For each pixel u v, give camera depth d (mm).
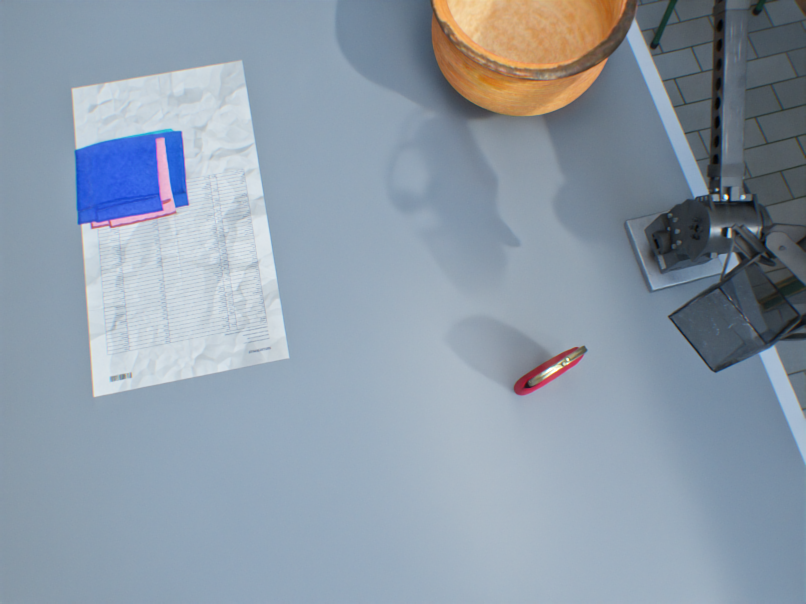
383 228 1032
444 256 1020
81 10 1143
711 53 2019
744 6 818
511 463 930
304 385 958
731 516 914
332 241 1024
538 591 882
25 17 1137
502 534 903
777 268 1817
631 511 914
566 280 1011
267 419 943
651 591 884
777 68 2007
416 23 1145
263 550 892
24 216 1029
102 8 1144
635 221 1023
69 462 922
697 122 1948
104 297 992
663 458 935
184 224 1029
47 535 894
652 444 941
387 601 876
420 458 930
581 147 1079
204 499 910
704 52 2020
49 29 1130
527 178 1061
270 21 1142
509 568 890
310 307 993
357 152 1070
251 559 889
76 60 1113
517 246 1026
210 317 986
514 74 865
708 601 882
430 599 877
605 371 971
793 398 966
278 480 919
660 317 996
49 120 1079
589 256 1023
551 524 907
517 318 992
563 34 1070
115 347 970
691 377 970
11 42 1122
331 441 936
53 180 1048
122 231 1024
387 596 878
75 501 907
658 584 887
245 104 1093
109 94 1094
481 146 1077
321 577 883
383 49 1128
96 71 1107
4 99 1089
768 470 933
